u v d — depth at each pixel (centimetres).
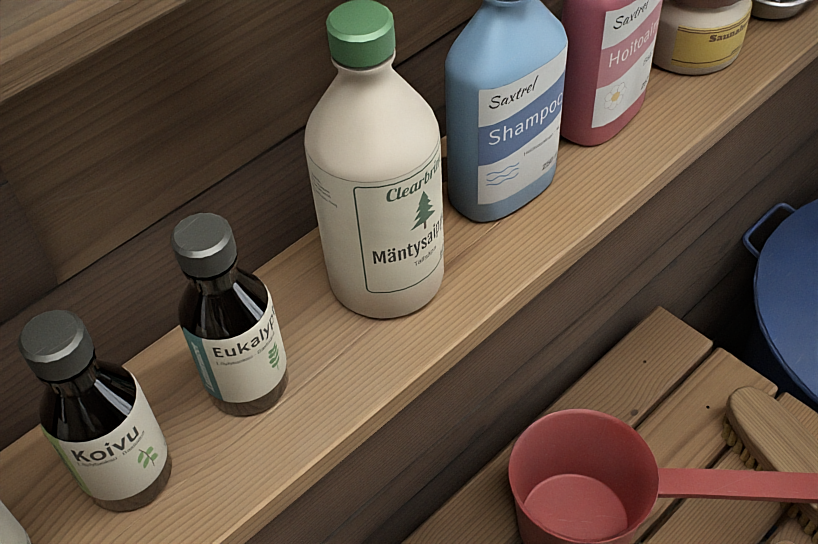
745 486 90.0
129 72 45.8
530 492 102.1
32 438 53.1
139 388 46.6
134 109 47.2
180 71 47.9
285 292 58.6
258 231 58.3
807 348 116.9
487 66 52.2
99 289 51.9
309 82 55.0
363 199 48.9
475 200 59.6
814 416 106.7
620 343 113.5
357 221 50.3
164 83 47.6
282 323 57.2
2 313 48.2
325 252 55.0
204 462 51.8
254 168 55.8
